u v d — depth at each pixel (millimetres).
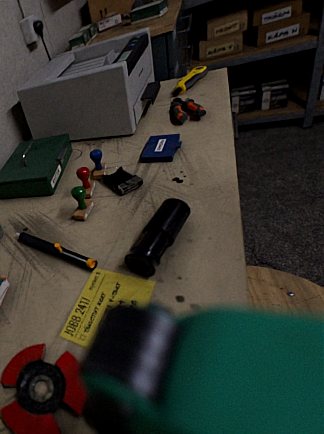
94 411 196
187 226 555
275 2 1587
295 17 1509
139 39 952
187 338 147
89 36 1330
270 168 1586
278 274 687
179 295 459
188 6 1612
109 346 158
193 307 437
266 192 1474
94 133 942
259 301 659
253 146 1768
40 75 1028
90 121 922
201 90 952
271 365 114
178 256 512
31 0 1203
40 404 409
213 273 466
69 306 515
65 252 600
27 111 1010
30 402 415
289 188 1442
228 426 108
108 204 687
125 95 822
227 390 116
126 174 723
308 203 1342
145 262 480
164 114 920
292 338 117
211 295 441
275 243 1253
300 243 1214
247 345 124
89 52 1099
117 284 513
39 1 1259
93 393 158
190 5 1606
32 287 579
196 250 509
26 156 904
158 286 483
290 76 1957
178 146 734
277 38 1581
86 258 574
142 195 668
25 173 821
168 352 149
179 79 1080
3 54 1041
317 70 1549
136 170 749
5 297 584
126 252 560
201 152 709
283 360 113
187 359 138
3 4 1041
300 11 1498
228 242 498
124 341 155
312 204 1330
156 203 632
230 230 514
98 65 1014
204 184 623
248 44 1711
